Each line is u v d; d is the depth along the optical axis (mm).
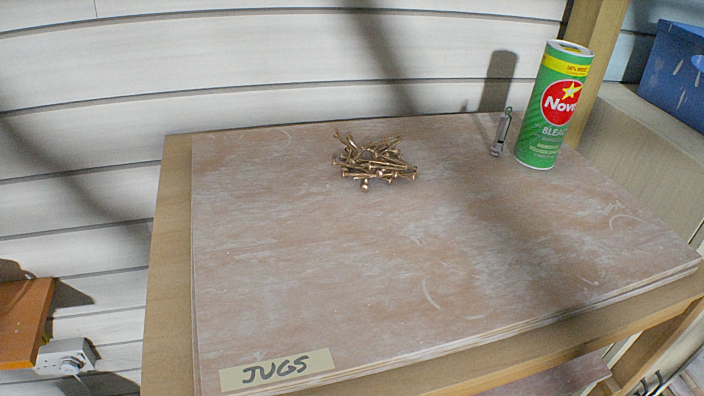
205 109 641
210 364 313
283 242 432
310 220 463
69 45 516
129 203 699
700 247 596
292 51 625
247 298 369
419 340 347
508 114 575
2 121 542
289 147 588
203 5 545
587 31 658
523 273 419
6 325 634
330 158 572
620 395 627
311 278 395
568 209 518
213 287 376
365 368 328
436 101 758
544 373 613
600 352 824
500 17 691
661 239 482
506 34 710
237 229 442
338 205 489
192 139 589
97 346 897
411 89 728
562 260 439
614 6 623
